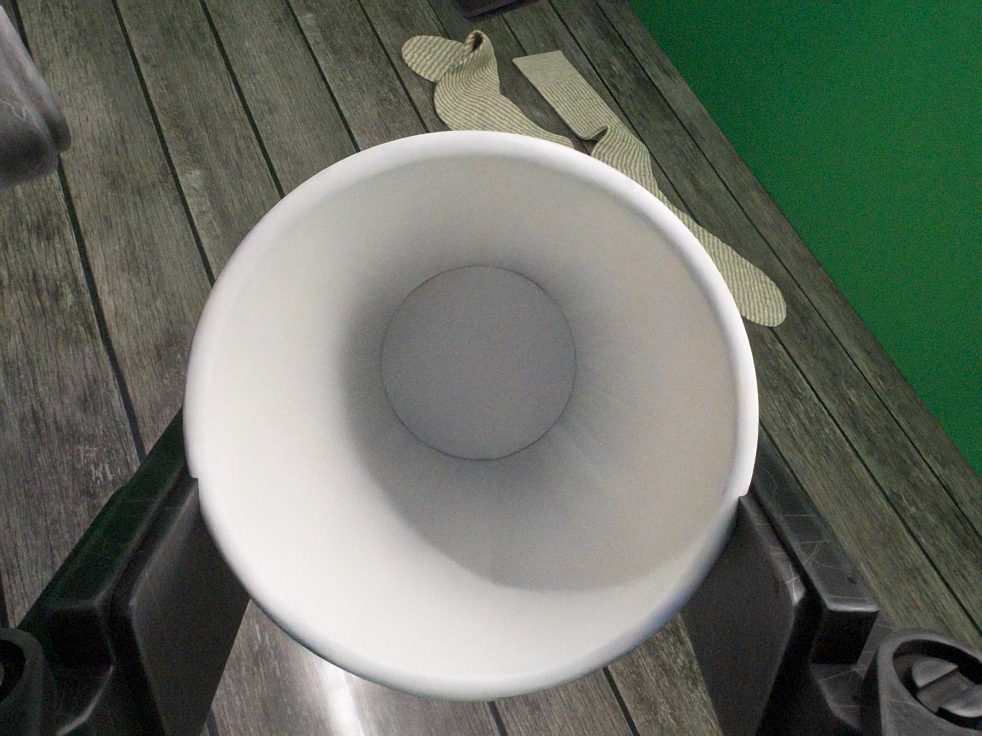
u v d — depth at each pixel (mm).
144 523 74
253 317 89
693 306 86
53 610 64
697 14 836
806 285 742
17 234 466
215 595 90
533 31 811
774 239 765
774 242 762
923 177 661
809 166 756
